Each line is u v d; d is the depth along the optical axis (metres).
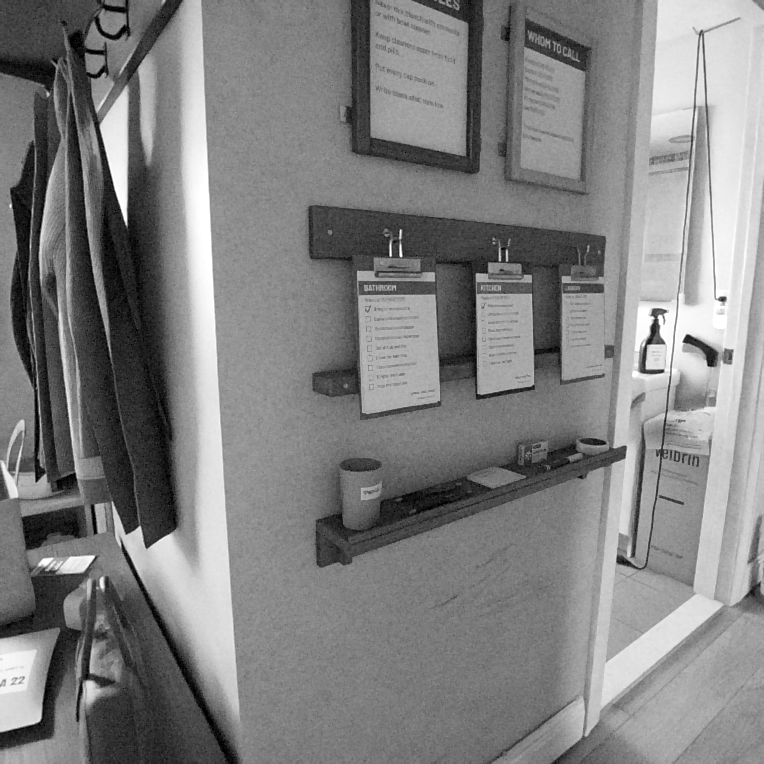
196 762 0.781
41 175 0.926
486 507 0.876
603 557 1.300
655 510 2.195
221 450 0.696
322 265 0.744
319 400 0.773
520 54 0.886
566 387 1.131
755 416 1.835
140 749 0.716
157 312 0.895
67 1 0.955
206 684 0.905
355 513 0.755
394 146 0.764
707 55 2.107
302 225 0.717
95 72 1.048
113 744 0.690
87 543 1.459
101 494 0.977
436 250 0.842
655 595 2.047
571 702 1.347
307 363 0.752
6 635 1.061
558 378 1.110
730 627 1.841
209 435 0.731
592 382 1.188
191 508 0.850
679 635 1.797
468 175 0.881
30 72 1.248
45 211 0.886
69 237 0.806
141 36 0.745
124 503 0.917
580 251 1.067
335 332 0.772
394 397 0.777
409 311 0.784
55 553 1.401
